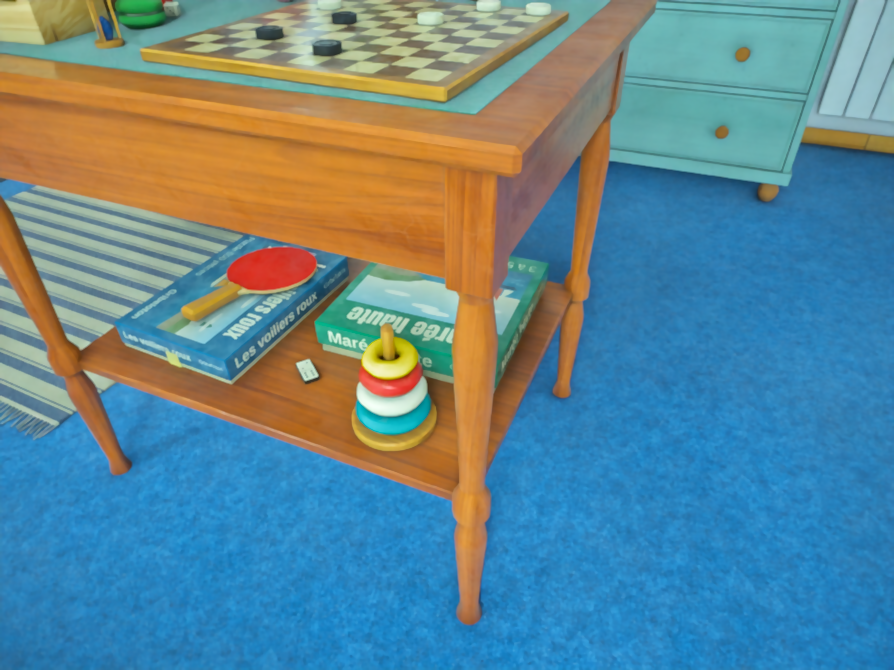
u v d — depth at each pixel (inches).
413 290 40.34
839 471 44.18
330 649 34.70
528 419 48.69
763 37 68.21
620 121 79.57
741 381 51.86
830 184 82.37
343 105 19.71
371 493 43.21
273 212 23.06
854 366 53.17
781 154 74.11
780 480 43.62
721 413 48.92
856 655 34.05
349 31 25.90
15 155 27.58
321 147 20.46
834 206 77.24
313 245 23.19
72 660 34.41
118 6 28.25
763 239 70.88
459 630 35.45
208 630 35.65
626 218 75.44
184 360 37.45
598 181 38.88
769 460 45.07
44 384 52.35
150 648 34.88
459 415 25.56
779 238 71.01
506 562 38.83
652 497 42.61
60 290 63.86
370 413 32.28
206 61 22.84
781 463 44.83
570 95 20.64
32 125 25.91
